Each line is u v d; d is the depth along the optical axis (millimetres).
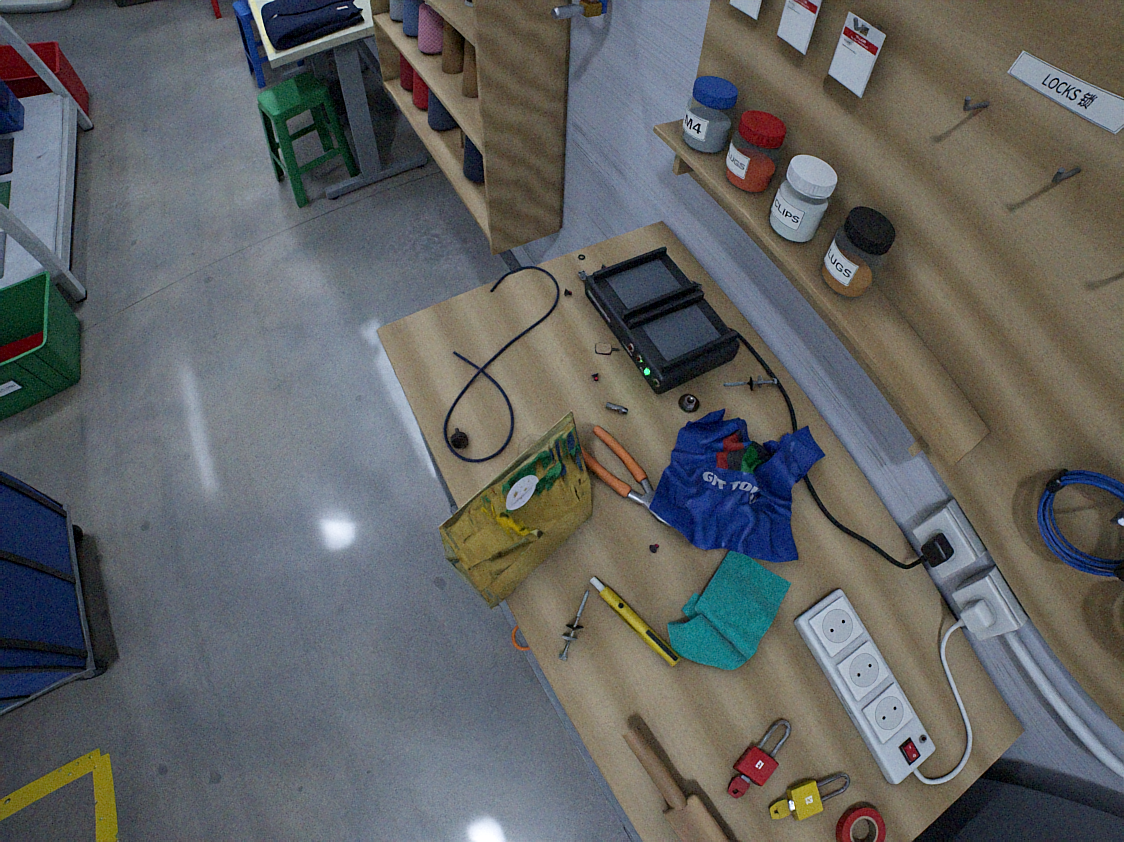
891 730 632
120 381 1855
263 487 1694
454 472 826
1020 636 621
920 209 548
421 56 1419
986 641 685
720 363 907
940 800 609
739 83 708
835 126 602
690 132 742
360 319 1995
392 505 1687
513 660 1495
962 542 645
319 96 1957
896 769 612
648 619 738
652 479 830
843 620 707
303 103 1932
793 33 556
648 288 930
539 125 1203
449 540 584
